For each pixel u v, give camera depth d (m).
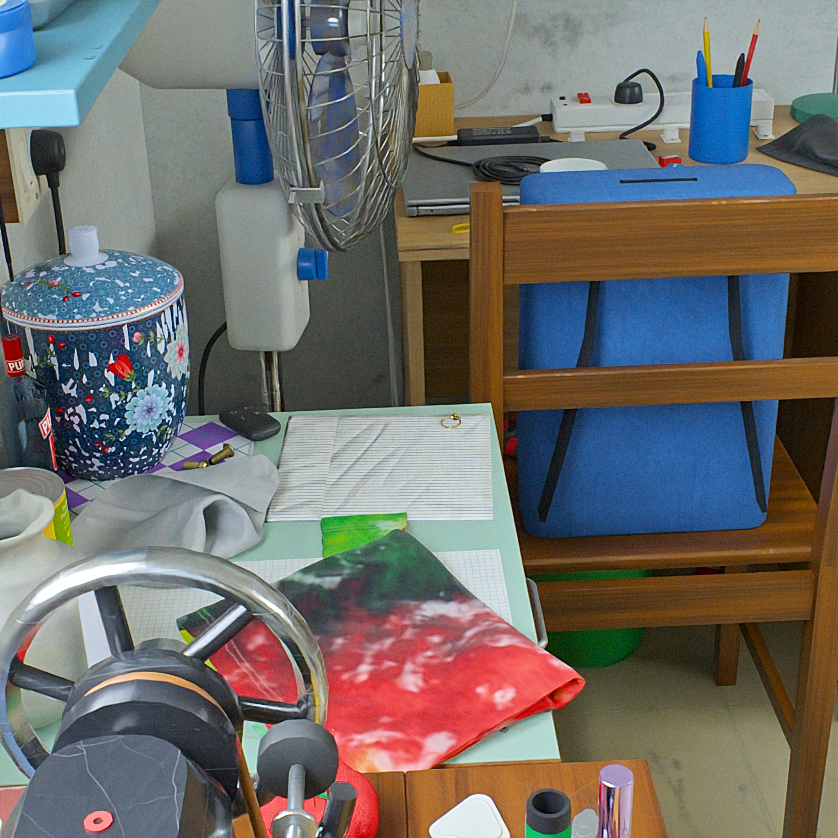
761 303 1.498
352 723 0.901
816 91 2.151
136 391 1.147
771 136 1.973
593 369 1.431
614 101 2.028
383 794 0.793
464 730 0.885
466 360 2.232
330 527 1.126
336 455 1.238
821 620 1.584
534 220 1.334
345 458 1.233
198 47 1.333
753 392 1.441
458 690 0.920
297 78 1.173
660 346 1.513
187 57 1.341
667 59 2.121
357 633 0.984
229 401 2.341
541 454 1.569
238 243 1.432
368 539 1.108
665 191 1.452
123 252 1.190
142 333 1.132
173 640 0.545
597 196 1.446
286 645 0.523
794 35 2.113
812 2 2.092
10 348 1.080
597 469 1.577
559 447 1.539
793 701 2.060
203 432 1.276
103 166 1.804
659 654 2.170
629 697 2.079
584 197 1.445
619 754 1.967
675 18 2.095
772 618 1.591
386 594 1.024
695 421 1.554
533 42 2.102
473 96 2.134
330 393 2.342
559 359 1.517
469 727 0.886
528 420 1.561
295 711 0.543
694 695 2.079
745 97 1.840
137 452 1.181
